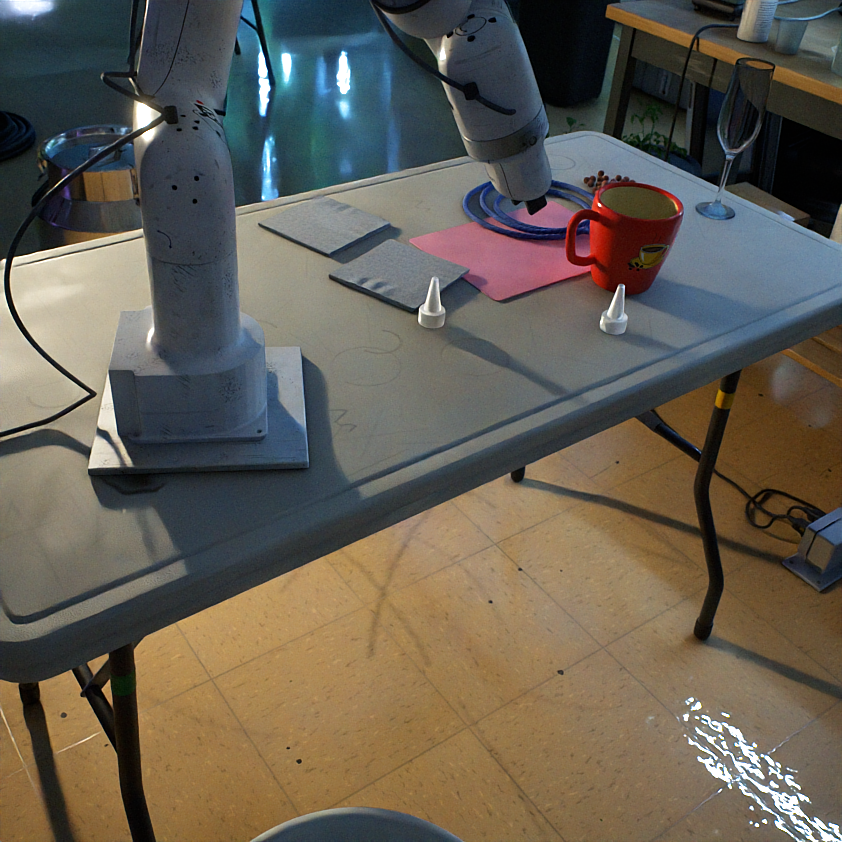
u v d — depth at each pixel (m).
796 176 3.231
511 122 0.824
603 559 1.888
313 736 1.527
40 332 1.057
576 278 1.238
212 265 0.833
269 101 3.802
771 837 1.442
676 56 2.081
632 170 1.540
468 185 1.450
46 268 1.168
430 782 1.477
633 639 1.731
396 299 1.153
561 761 1.521
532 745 1.541
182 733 1.516
